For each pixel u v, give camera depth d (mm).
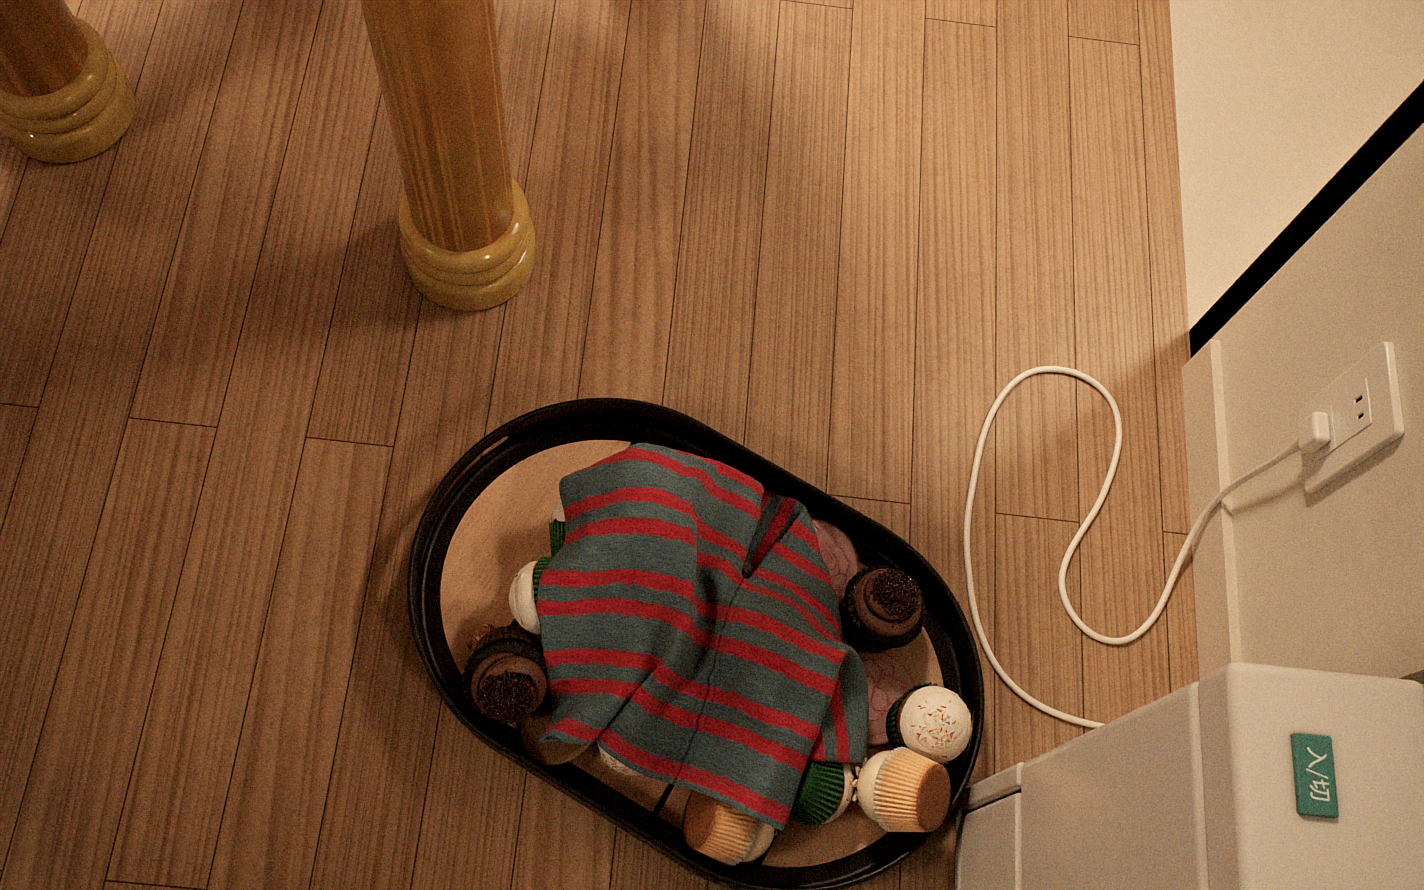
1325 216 1003
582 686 997
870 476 1157
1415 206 882
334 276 1186
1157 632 1125
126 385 1131
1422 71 1380
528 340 1178
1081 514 1160
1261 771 583
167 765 1018
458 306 1173
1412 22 1404
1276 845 572
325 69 1268
